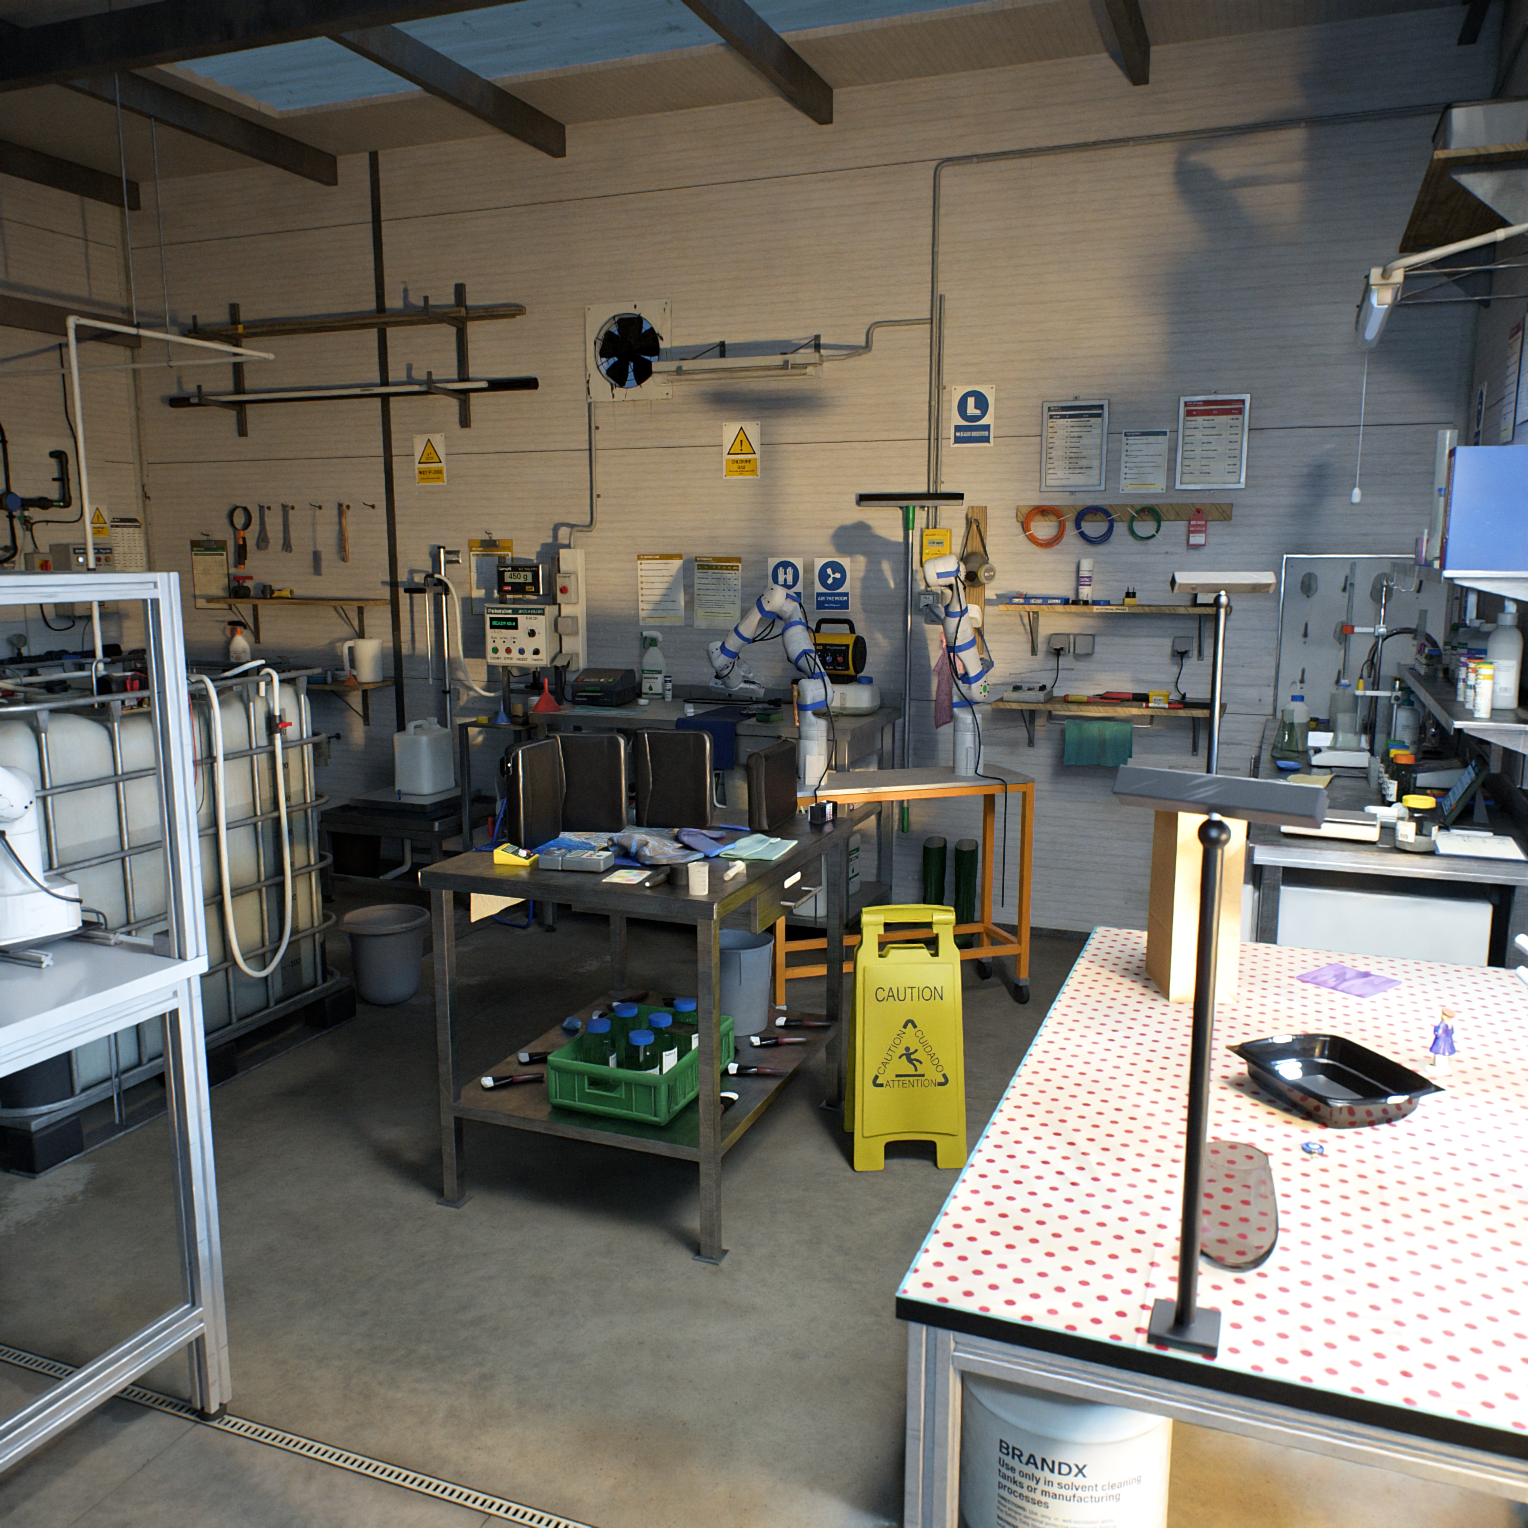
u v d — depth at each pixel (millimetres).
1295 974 2159
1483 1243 1324
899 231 4890
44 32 3982
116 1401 2333
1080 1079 1733
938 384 4926
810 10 4272
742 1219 2965
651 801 3309
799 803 3995
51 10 4175
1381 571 4456
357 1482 2131
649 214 5242
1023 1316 1199
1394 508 4428
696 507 5366
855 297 4990
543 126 5166
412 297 5703
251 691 3718
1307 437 4492
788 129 4983
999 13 4201
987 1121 3471
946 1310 1215
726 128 5071
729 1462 2177
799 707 4093
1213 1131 1578
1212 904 1097
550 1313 2601
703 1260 2787
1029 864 4284
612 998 3685
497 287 5543
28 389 5821
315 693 6239
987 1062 3869
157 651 2074
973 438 4906
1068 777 4978
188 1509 2071
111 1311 2608
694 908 2655
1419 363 4334
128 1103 3585
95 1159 3257
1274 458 4540
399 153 5615
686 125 5128
